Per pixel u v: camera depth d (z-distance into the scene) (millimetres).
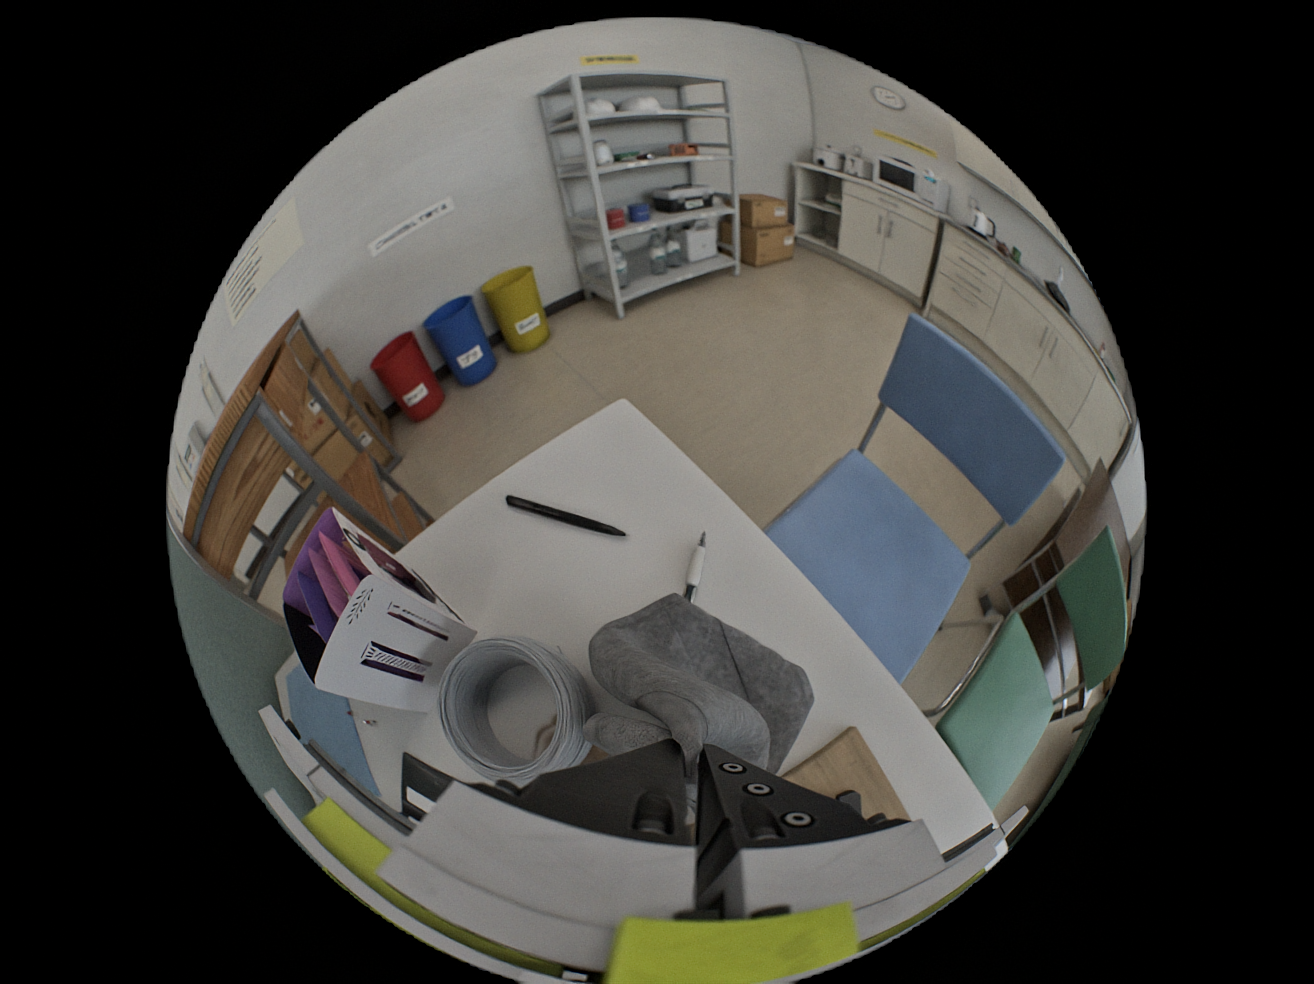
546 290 1753
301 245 537
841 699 241
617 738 117
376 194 678
